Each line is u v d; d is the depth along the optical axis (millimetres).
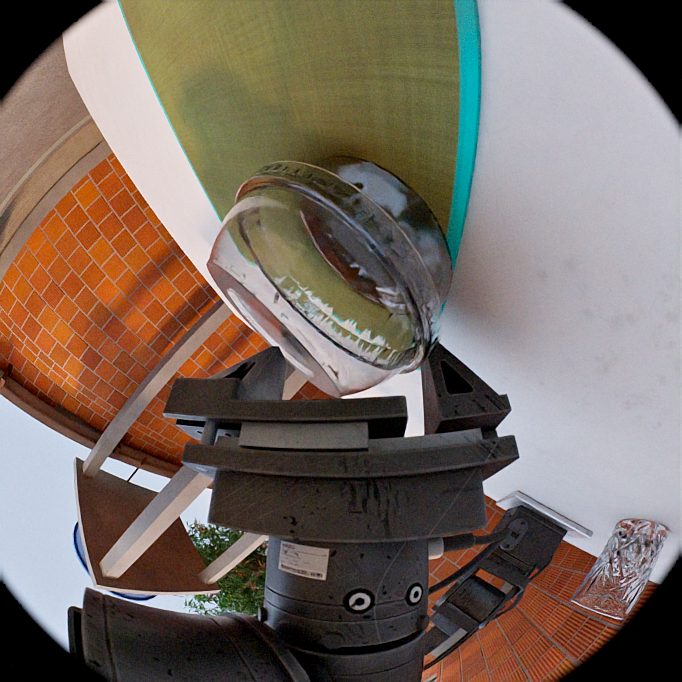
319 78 66
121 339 2015
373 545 56
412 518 56
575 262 60
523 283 85
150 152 265
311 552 56
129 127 238
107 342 1914
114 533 1435
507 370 129
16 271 988
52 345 1472
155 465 2651
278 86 78
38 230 1050
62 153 940
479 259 95
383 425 78
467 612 170
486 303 109
